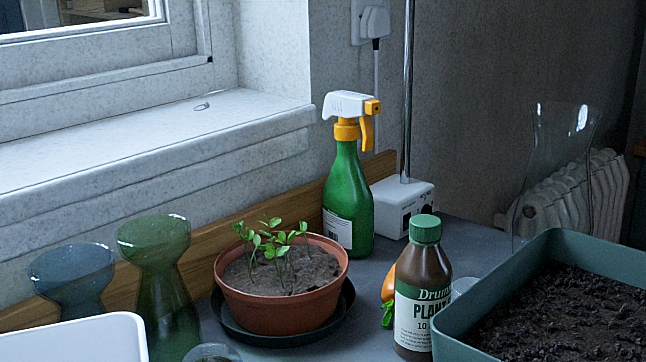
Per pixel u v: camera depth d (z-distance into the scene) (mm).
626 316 604
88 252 683
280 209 836
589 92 1694
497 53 1261
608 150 1592
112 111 840
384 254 860
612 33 1717
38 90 762
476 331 586
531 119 1457
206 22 919
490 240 892
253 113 841
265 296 646
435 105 1135
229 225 774
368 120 780
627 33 1808
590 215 1434
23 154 703
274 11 887
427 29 1059
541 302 618
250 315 670
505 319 603
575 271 684
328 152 944
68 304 635
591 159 1534
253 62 950
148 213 729
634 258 654
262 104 884
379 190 911
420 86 1084
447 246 878
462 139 1238
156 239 746
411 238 617
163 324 717
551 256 711
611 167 1548
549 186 1382
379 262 840
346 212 825
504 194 1445
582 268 695
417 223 604
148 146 720
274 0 881
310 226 891
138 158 687
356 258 851
